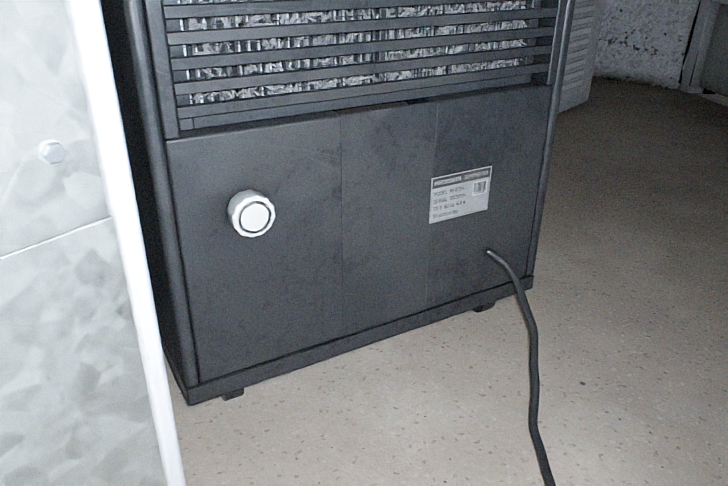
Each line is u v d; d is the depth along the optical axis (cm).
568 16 54.6
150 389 27.3
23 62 19.1
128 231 23.9
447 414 54.6
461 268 61.0
